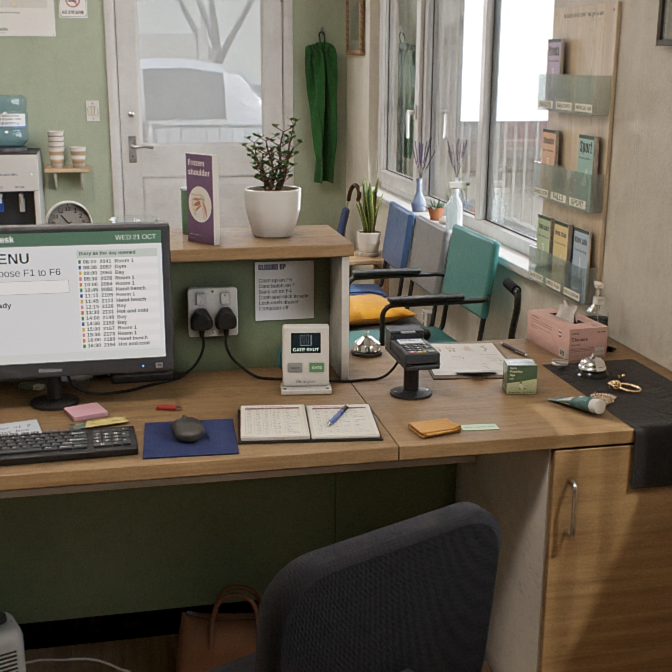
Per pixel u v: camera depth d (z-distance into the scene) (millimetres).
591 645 2355
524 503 2383
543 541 2285
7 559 2660
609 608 2340
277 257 2449
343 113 6154
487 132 4121
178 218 6114
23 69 5727
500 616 2577
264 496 2764
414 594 1414
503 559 2536
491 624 2645
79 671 2645
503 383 2498
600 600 2330
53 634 2743
